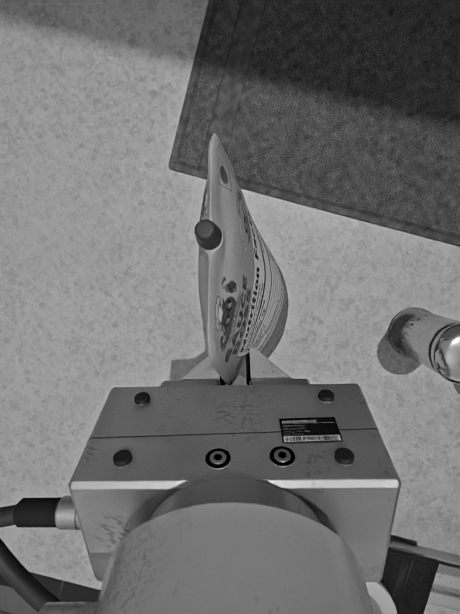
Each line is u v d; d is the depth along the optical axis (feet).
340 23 1.425
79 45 1.498
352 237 1.509
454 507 1.588
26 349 1.628
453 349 1.137
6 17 1.504
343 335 1.547
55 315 1.607
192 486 0.406
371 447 0.447
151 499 0.422
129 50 1.489
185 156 1.502
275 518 0.336
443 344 1.146
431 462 1.576
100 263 1.575
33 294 1.604
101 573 0.479
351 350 1.551
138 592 0.302
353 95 1.446
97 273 1.580
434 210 1.469
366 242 1.507
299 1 1.425
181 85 1.491
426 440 1.568
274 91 1.460
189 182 1.524
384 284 1.519
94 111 1.519
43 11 1.494
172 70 1.487
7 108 1.537
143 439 0.471
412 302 1.519
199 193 1.526
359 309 1.534
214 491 0.391
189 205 1.533
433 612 1.637
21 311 1.614
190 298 1.568
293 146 1.476
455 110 1.431
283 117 1.468
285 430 0.474
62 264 1.585
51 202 1.563
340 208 1.488
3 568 0.477
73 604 0.372
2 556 0.480
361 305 1.532
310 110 1.460
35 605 0.475
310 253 1.524
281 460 0.433
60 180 1.552
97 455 0.452
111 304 1.589
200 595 0.281
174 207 1.537
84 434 1.650
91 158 1.537
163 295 1.573
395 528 1.611
